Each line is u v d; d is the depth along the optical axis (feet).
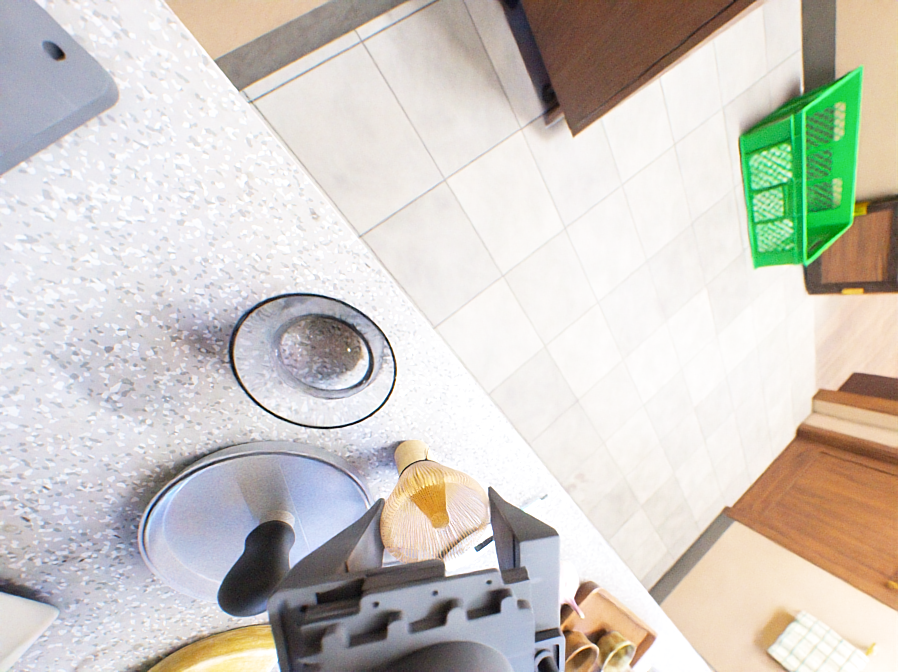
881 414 7.510
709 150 4.461
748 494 8.408
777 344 6.935
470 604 0.417
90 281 0.545
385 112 2.750
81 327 0.557
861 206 5.158
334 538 0.496
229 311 0.639
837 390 9.214
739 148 4.701
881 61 4.232
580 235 3.961
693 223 4.748
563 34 2.622
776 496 8.036
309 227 0.655
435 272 3.332
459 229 3.308
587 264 4.136
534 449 4.705
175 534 0.692
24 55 0.437
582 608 1.548
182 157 0.549
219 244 0.603
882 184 4.984
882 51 4.175
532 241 3.705
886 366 10.555
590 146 3.668
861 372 9.236
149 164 0.535
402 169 2.929
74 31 0.466
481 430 0.994
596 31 2.434
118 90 0.497
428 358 0.849
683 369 5.718
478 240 3.428
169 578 0.677
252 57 2.155
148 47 0.499
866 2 4.019
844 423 8.254
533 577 0.507
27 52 0.437
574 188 3.737
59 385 0.566
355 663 0.367
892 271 5.412
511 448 1.070
